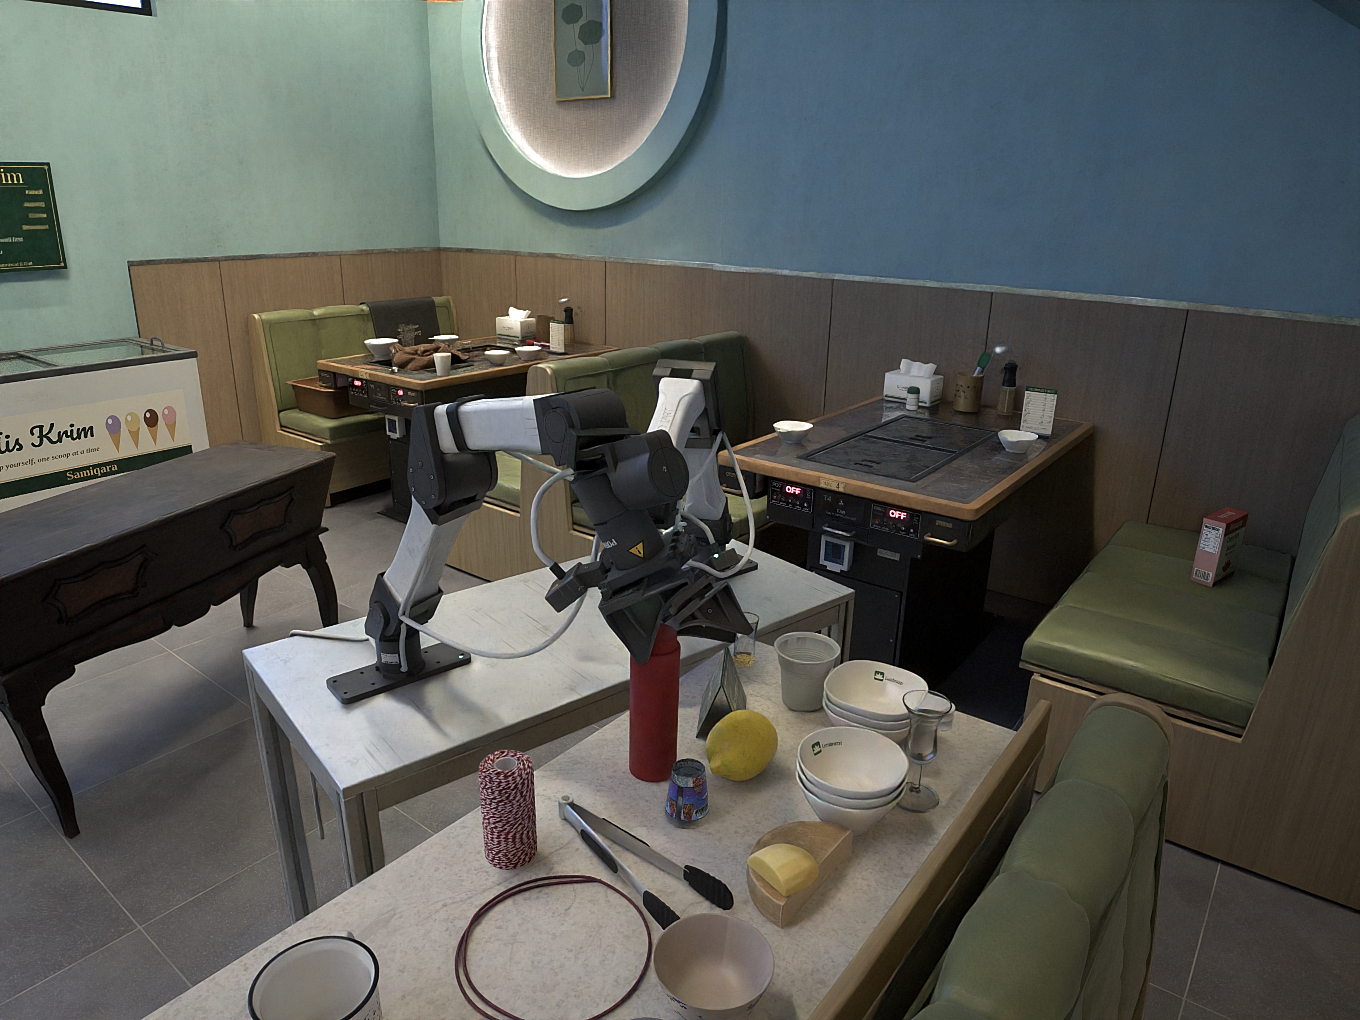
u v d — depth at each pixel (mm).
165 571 2297
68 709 2581
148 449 3537
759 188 3760
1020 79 3026
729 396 3868
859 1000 673
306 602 3329
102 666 2829
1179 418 2976
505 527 3378
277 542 2694
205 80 3983
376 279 4922
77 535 2086
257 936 1799
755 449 2693
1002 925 691
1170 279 2903
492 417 958
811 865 808
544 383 3050
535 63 4434
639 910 801
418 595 1176
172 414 3585
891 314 3522
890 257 3485
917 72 3235
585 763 1020
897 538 2420
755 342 3946
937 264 3377
